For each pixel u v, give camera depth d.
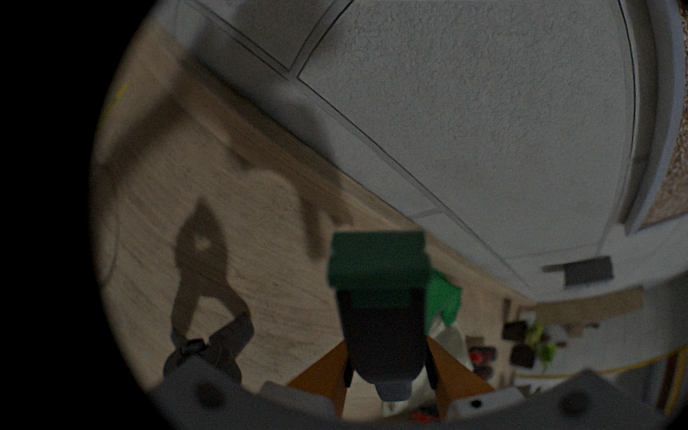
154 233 0.059
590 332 1.057
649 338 0.541
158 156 0.065
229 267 0.134
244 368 0.102
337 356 0.055
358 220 0.248
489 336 0.570
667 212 0.103
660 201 0.098
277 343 0.149
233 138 0.135
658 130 0.058
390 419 0.211
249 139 0.136
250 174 0.172
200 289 0.097
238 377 0.052
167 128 0.072
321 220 0.241
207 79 0.075
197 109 0.094
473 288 0.530
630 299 0.598
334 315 0.219
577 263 0.316
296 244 0.206
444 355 0.064
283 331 0.160
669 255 0.222
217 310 0.107
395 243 0.050
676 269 0.329
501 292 0.592
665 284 0.645
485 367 0.433
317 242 0.229
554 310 0.940
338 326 0.218
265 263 0.170
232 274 0.135
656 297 0.680
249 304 0.140
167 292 0.059
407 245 0.050
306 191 0.206
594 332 1.028
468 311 0.485
